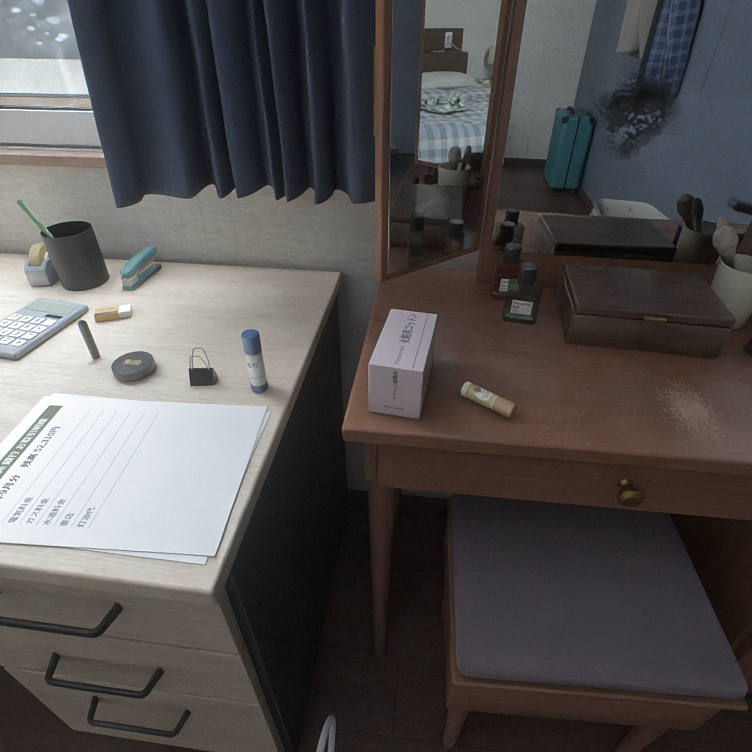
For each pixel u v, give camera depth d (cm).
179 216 91.4
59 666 68.2
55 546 46.0
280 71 66.0
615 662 63.9
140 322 78.1
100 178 88.6
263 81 67.3
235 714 71.8
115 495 50.7
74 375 67.0
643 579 73.3
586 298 68.2
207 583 43.3
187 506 49.7
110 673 67.4
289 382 66.3
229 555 46.2
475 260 89.9
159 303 83.0
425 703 97.8
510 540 78.6
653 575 73.8
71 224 86.6
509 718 95.8
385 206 65.8
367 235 89.4
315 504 90.7
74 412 60.8
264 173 81.6
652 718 70.8
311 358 74.1
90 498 50.3
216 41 64.5
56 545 45.9
